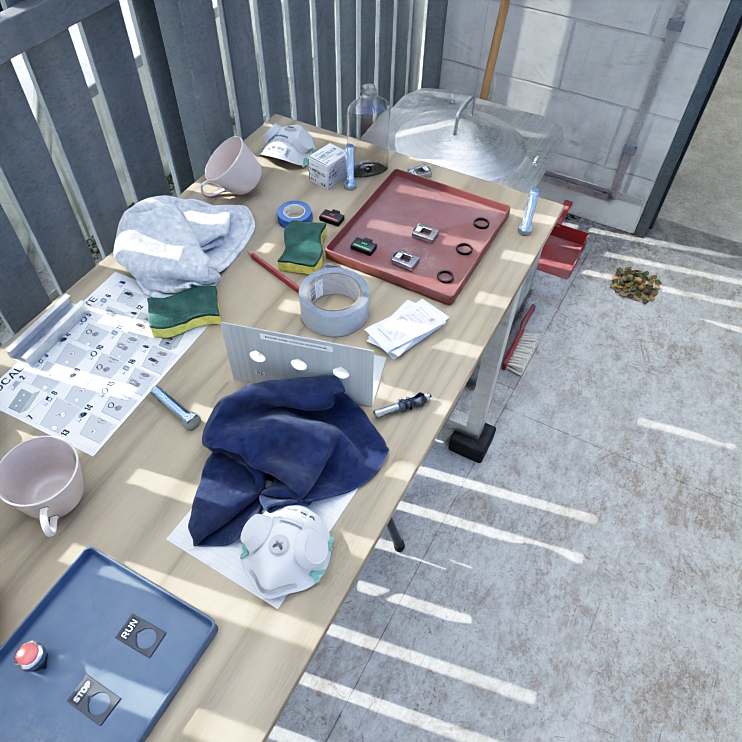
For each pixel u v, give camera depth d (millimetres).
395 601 1565
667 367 2028
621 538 1673
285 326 1036
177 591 771
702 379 2000
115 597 762
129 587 769
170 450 891
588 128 2232
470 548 1651
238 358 924
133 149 1288
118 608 754
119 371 975
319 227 1148
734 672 1475
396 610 1552
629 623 1540
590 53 2062
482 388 1612
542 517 1707
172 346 1007
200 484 830
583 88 2147
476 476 1780
